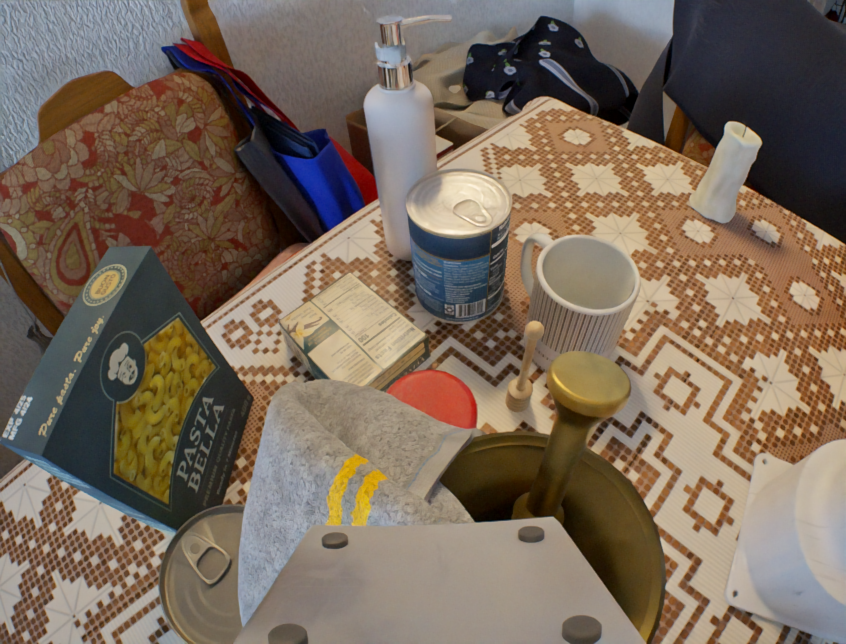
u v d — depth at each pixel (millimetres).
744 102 611
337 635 61
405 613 67
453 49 1116
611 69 950
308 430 230
